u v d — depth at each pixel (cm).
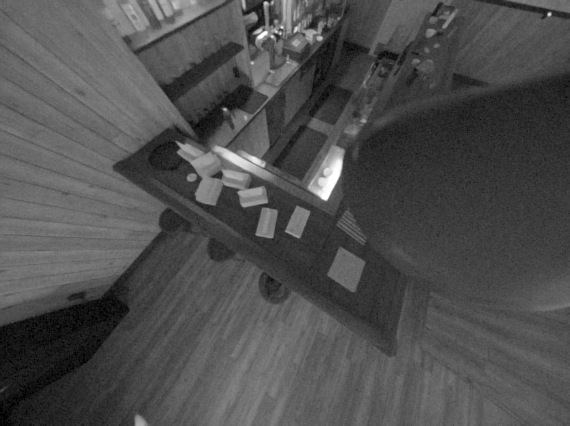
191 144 131.7
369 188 14.6
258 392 147.0
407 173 12.6
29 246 100.6
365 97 186.7
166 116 133.7
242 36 141.8
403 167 12.9
